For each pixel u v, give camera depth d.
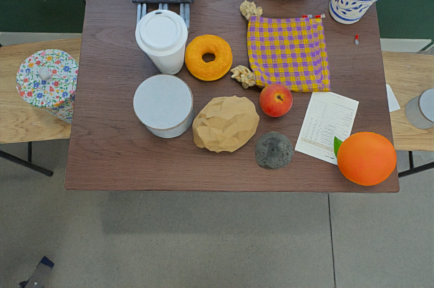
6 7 1.194
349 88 0.633
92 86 0.624
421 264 1.257
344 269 1.248
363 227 1.287
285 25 0.652
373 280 1.240
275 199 1.308
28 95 0.741
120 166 0.587
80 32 1.358
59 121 0.901
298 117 0.616
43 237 1.257
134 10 0.666
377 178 0.502
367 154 0.496
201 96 0.623
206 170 0.588
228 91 0.626
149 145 0.598
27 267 1.230
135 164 0.589
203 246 1.259
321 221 1.290
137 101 0.543
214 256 1.251
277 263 1.249
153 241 1.261
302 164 0.594
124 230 1.269
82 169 0.585
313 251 1.262
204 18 0.665
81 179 0.580
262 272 1.240
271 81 0.618
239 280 1.232
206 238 1.267
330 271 1.245
